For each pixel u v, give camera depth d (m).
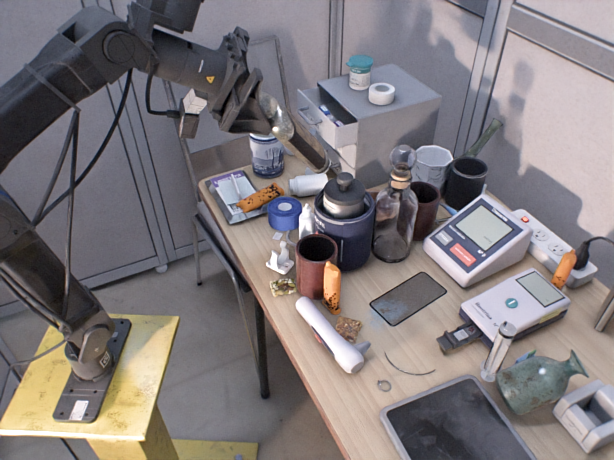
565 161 1.038
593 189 0.999
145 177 1.735
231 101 0.702
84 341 0.783
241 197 1.127
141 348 0.910
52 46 0.580
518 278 0.917
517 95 1.098
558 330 0.897
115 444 0.969
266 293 0.967
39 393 0.848
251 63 1.563
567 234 1.092
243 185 1.168
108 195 1.715
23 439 1.529
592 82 0.931
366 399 0.805
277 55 1.601
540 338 0.885
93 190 1.679
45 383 0.861
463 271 0.956
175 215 1.891
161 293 1.942
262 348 1.438
